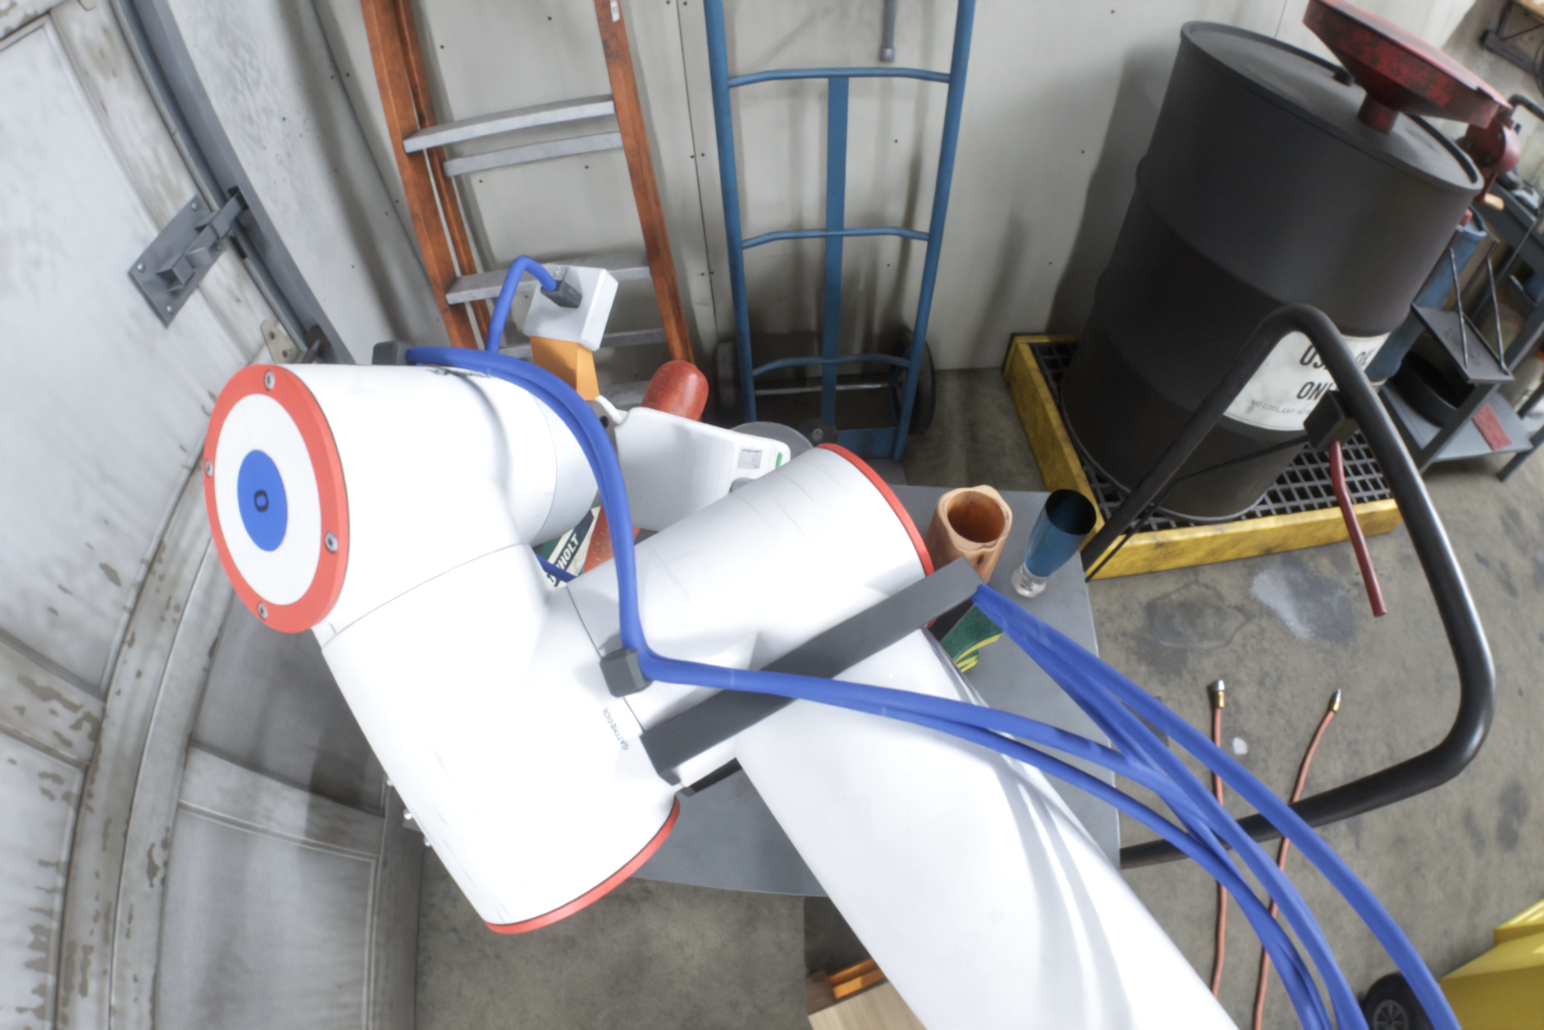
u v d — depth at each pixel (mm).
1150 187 939
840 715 167
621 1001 878
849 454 214
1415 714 1035
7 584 337
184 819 515
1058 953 130
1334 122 622
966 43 743
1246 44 831
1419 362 1416
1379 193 592
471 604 167
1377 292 701
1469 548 1270
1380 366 1126
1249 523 1209
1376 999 658
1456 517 1335
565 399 196
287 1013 561
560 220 1255
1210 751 130
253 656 702
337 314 985
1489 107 441
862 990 595
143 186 494
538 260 1329
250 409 150
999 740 159
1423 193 557
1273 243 746
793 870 514
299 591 152
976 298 1501
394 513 162
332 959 697
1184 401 1026
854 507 199
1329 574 1276
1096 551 757
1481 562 1238
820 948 931
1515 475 1408
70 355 426
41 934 265
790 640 179
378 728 157
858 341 1600
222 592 647
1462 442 1257
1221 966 816
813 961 918
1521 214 785
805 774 167
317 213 906
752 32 975
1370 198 604
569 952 927
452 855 157
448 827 155
